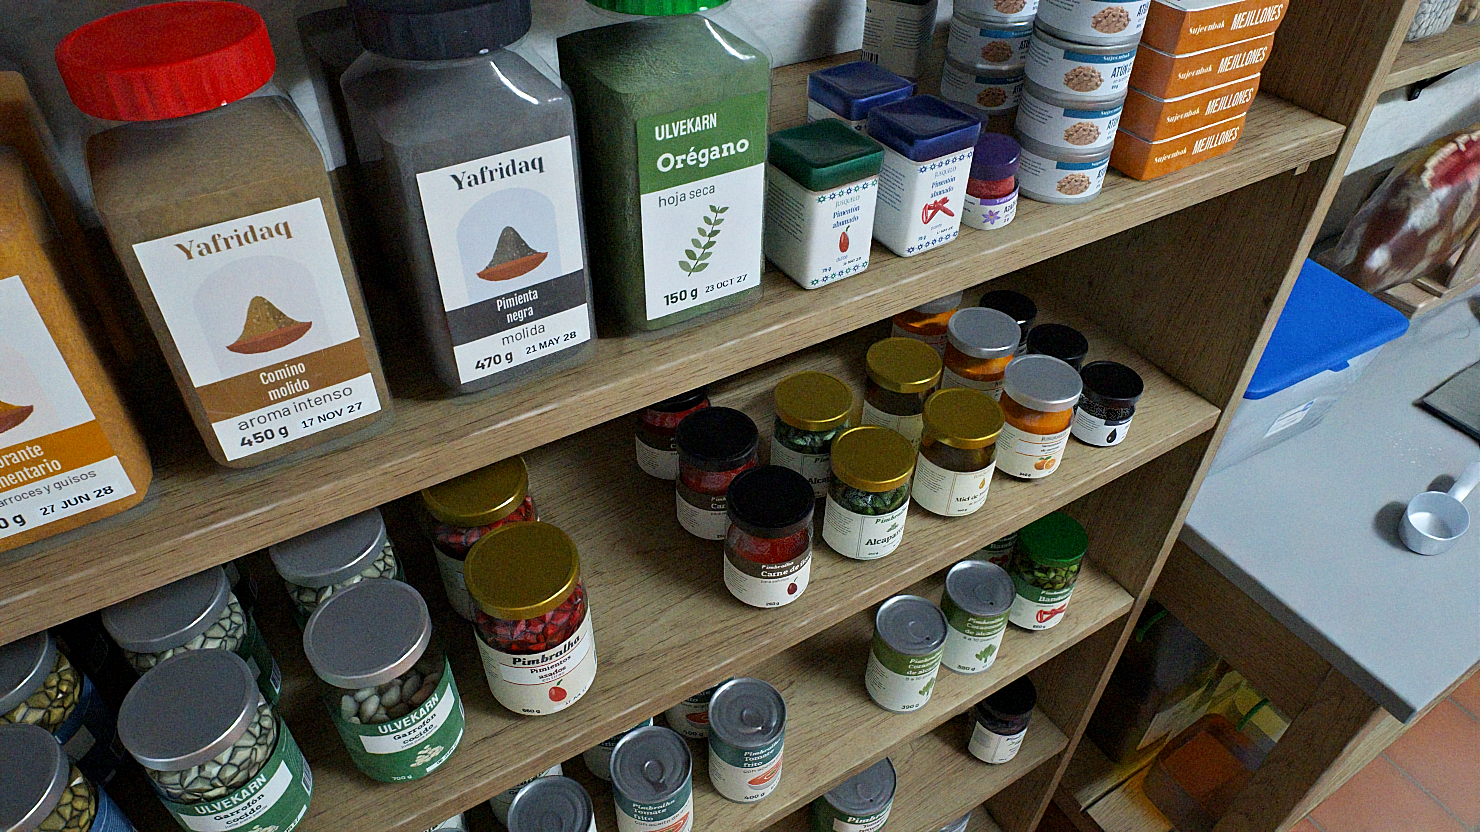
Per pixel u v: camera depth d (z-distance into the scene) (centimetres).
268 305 39.6
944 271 59.1
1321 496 114.2
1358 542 108.8
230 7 37.7
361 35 38.8
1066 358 91.0
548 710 67.3
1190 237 92.0
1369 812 175.2
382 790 64.5
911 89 60.0
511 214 43.1
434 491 67.4
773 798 95.8
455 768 65.8
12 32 53.5
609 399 50.6
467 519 65.9
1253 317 88.9
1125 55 58.6
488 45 38.9
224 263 37.6
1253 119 75.9
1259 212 84.8
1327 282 118.6
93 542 41.5
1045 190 64.5
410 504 78.4
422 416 48.0
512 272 44.9
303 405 43.1
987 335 87.6
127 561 41.0
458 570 69.5
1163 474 104.9
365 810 63.4
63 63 33.5
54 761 51.5
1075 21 57.5
